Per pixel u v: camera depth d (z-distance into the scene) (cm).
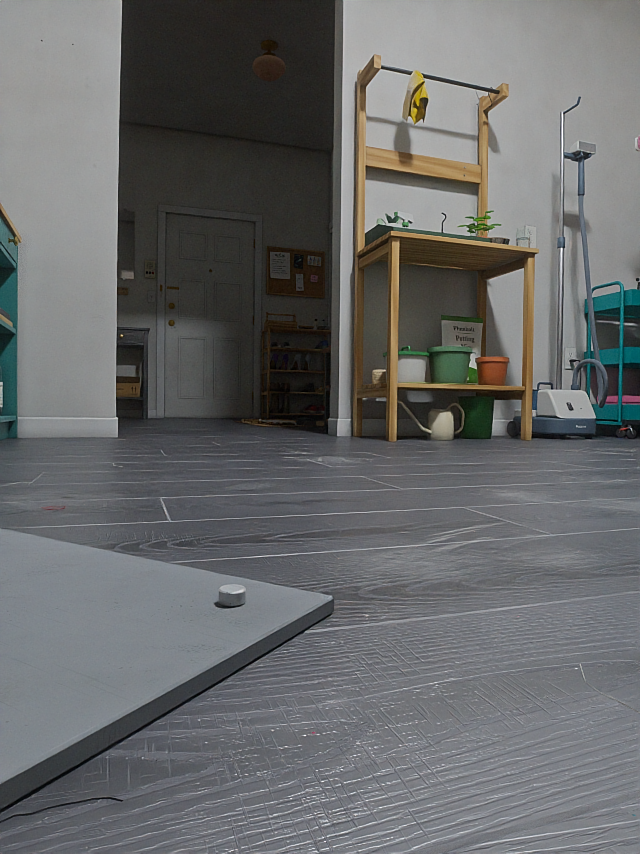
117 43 243.2
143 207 576.5
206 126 577.5
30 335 237.0
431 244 248.8
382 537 64.6
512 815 20.3
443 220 267.5
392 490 101.1
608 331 328.8
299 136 598.2
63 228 239.4
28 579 43.1
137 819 19.9
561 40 313.2
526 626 38.4
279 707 27.8
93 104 241.2
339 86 279.0
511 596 44.6
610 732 25.6
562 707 27.8
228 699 28.4
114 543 60.1
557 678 30.9
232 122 568.9
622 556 56.9
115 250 246.1
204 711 27.3
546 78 310.7
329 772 22.7
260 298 614.8
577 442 251.1
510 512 80.8
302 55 456.0
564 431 272.7
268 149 613.4
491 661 33.1
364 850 18.6
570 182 317.5
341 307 278.4
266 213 615.1
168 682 27.5
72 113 238.8
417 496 94.6
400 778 22.4
